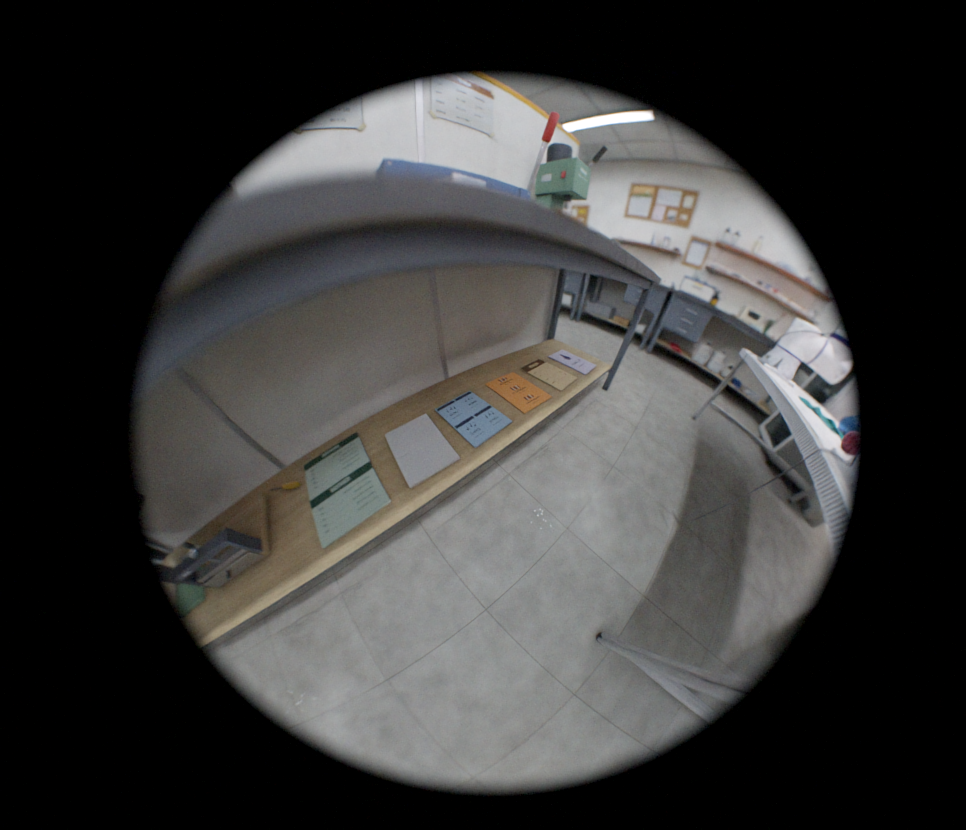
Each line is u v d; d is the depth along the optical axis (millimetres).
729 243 839
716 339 1562
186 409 243
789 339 318
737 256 855
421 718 239
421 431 760
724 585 432
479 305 944
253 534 373
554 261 272
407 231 128
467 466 673
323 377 628
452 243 164
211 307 54
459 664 379
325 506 520
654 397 1355
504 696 309
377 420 815
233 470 459
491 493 813
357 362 705
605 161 1082
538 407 890
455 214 118
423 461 666
